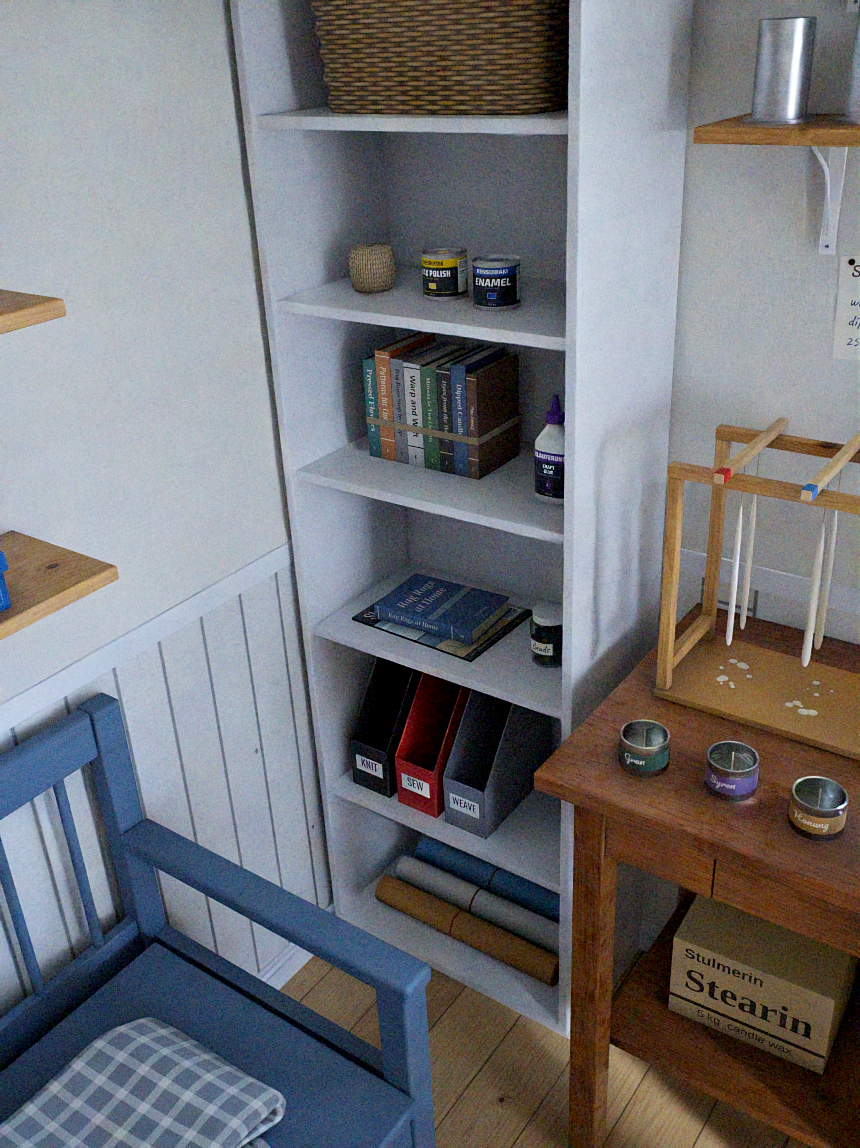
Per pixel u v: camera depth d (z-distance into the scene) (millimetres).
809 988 1690
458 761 2103
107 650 1701
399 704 2315
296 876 2281
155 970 1743
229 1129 1393
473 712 2107
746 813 1417
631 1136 1968
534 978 2200
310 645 2075
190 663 1870
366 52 1547
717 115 1580
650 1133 1972
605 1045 1780
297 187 1763
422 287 1816
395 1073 1526
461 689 2094
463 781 2139
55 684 1633
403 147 1892
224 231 1707
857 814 1405
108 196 1518
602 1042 1763
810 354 1640
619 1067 2097
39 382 1496
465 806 2067
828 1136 1652
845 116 1375
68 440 1558
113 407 1609
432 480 1848
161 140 1570
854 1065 1759
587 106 1354
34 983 1670
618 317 1562
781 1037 1759
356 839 2370
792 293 1619
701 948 1773
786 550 1792
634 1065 2099
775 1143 1943
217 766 1991
